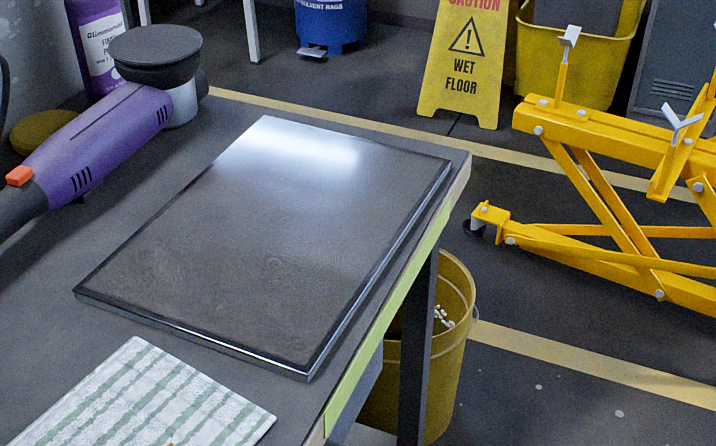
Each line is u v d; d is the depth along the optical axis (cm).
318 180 98.1
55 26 114.1
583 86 269.7
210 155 105.2
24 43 109.4
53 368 75.6
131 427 69.6
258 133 107.0
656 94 271.5
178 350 77.5
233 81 307.8
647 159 183.2
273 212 92.9
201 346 77.9
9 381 74.4
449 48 274.1
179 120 108.9
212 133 109.7
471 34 269.6
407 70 315.0
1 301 83.0
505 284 214.8
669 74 266.1
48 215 94.8
